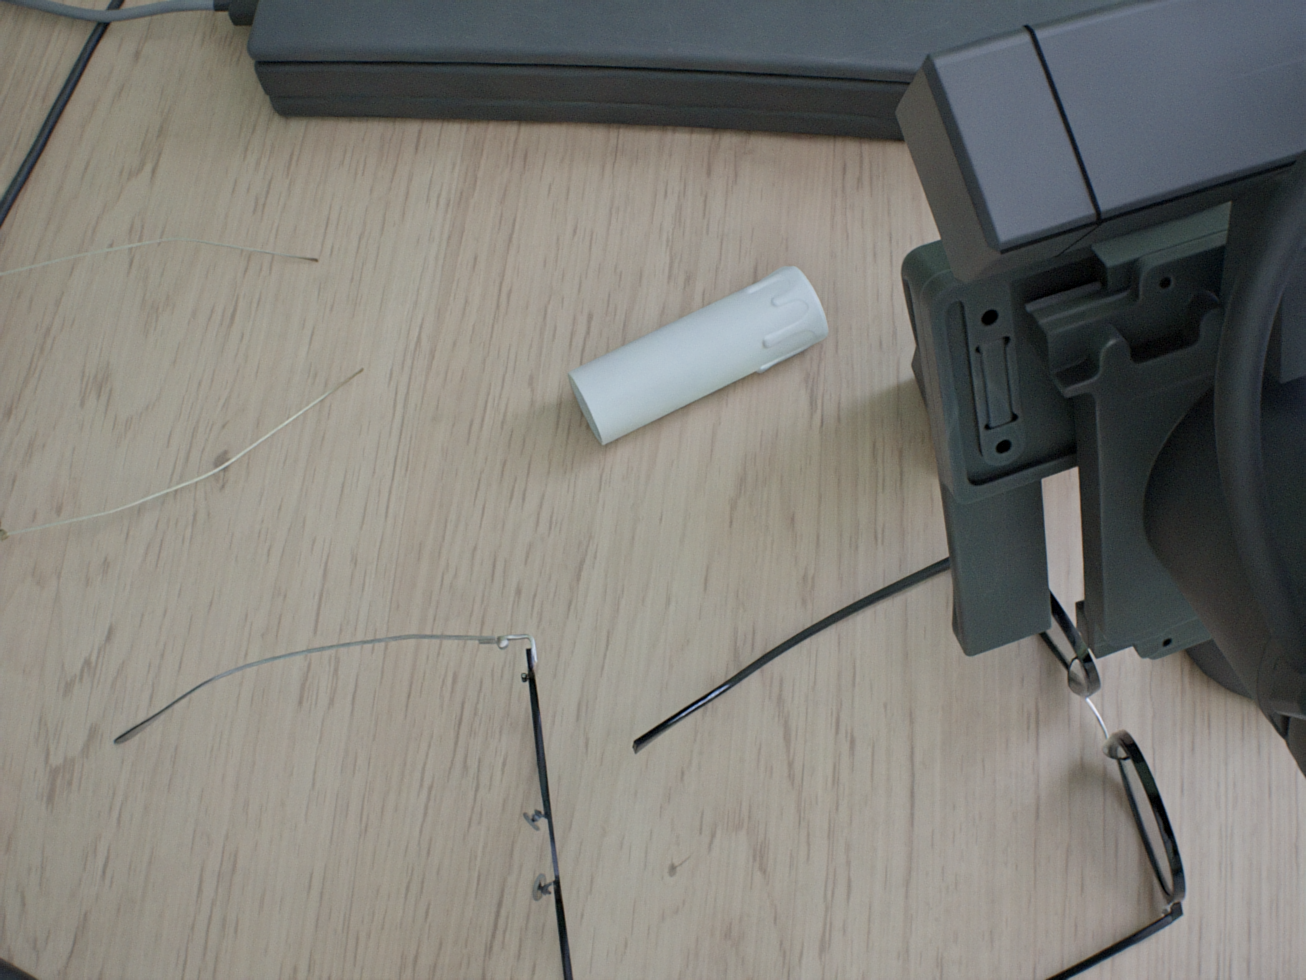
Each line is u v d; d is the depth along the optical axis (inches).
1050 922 17.66
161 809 18.73
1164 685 18.60
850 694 18.81
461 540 19.80
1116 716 18.50
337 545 19.86
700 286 20.91
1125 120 7.84
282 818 18.62
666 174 21.58
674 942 17.85
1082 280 10.23
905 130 8.72
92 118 22.61
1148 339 9.99
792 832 18.25
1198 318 9.75
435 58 20.42
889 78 19.94
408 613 19.48
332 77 21.00
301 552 19.86
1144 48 7.85
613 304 20.89
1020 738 18.48
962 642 12.63
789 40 19.96
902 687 18.80
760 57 19.92
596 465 20.06
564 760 18.71
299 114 21.97
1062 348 9.88
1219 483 9.74
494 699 19.03
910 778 18.39
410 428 20.40
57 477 20.45
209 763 18.91
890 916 17.82
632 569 19.53
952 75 7.84
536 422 20.33
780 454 19.98
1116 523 10.73
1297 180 6.60
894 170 21.42
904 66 19.76
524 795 18.58
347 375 20.73
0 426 20.79
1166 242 9.85
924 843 18.10
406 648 19.32
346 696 19.14
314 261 21.37
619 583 19.48
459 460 20.19
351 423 20.47
